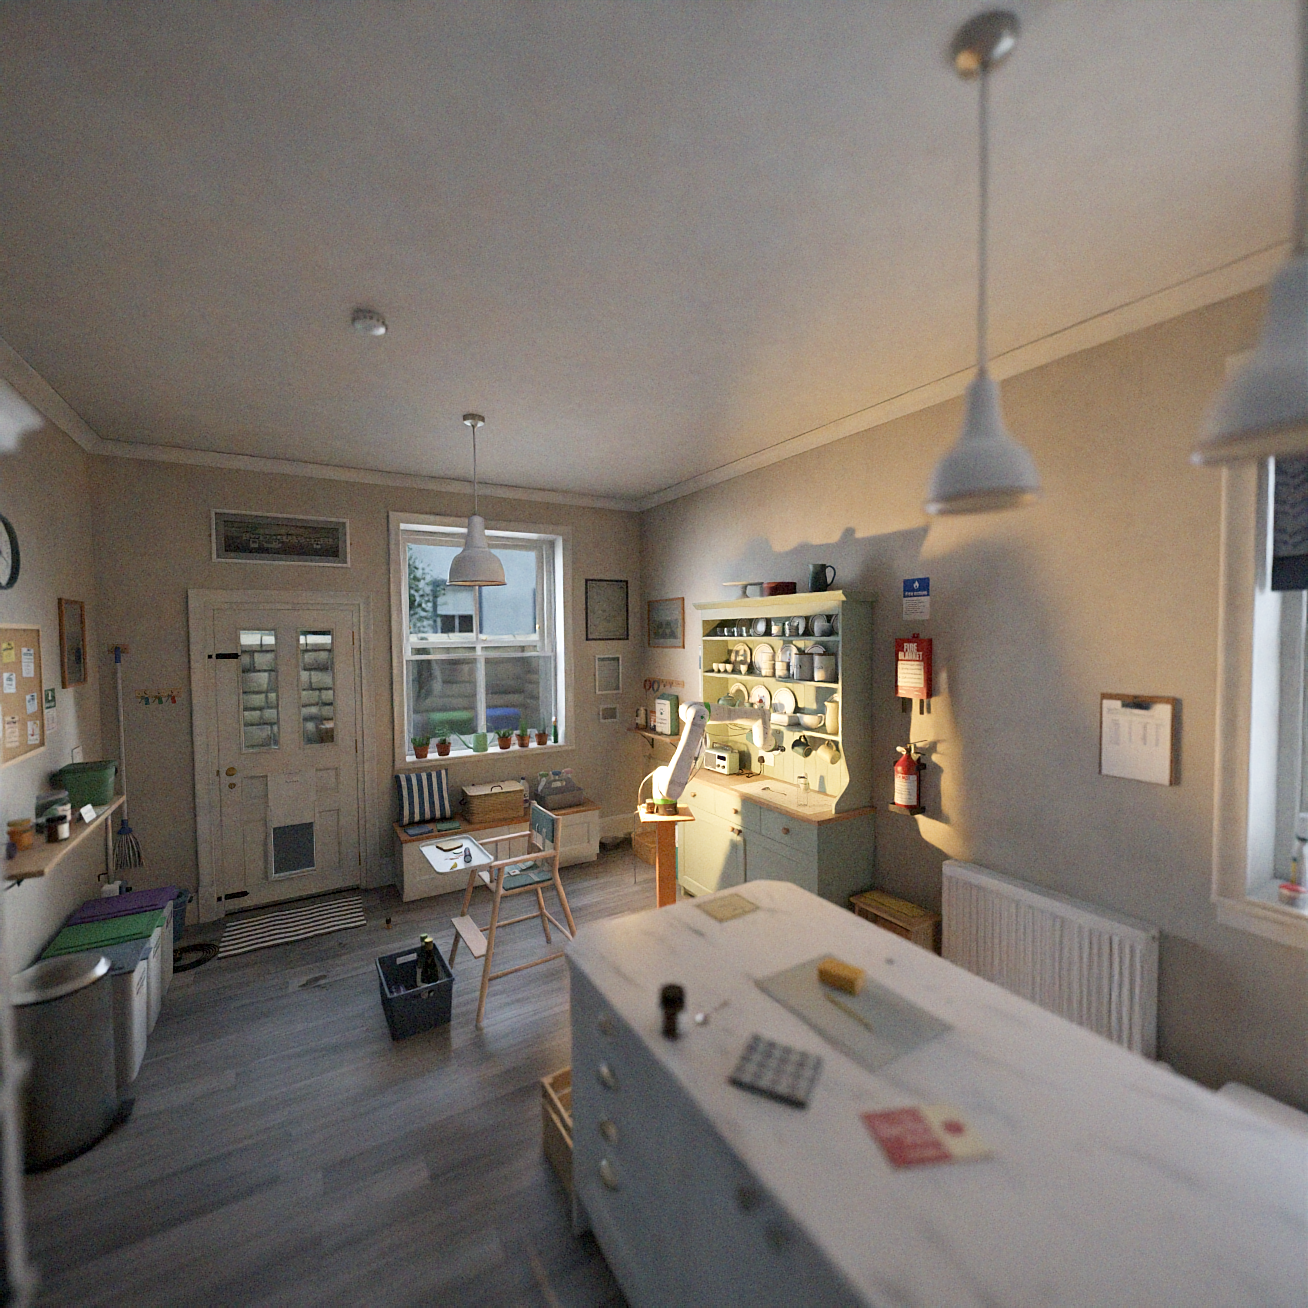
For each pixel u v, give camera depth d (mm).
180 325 2258
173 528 3757
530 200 1627
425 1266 1746
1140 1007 2163
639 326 2301
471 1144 2163
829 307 2181
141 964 2590
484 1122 2260
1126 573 2269
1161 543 2175
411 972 3095
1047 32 1184
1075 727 2433
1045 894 2460
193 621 3803
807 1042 1355
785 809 3234
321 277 1965
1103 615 2338
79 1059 2130
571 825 4708
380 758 4398
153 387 2812
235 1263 1760
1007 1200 975
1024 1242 908
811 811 3190
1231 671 2009
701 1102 1185
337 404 3043
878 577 3232
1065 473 2438
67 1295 1679
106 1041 2226
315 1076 2505
